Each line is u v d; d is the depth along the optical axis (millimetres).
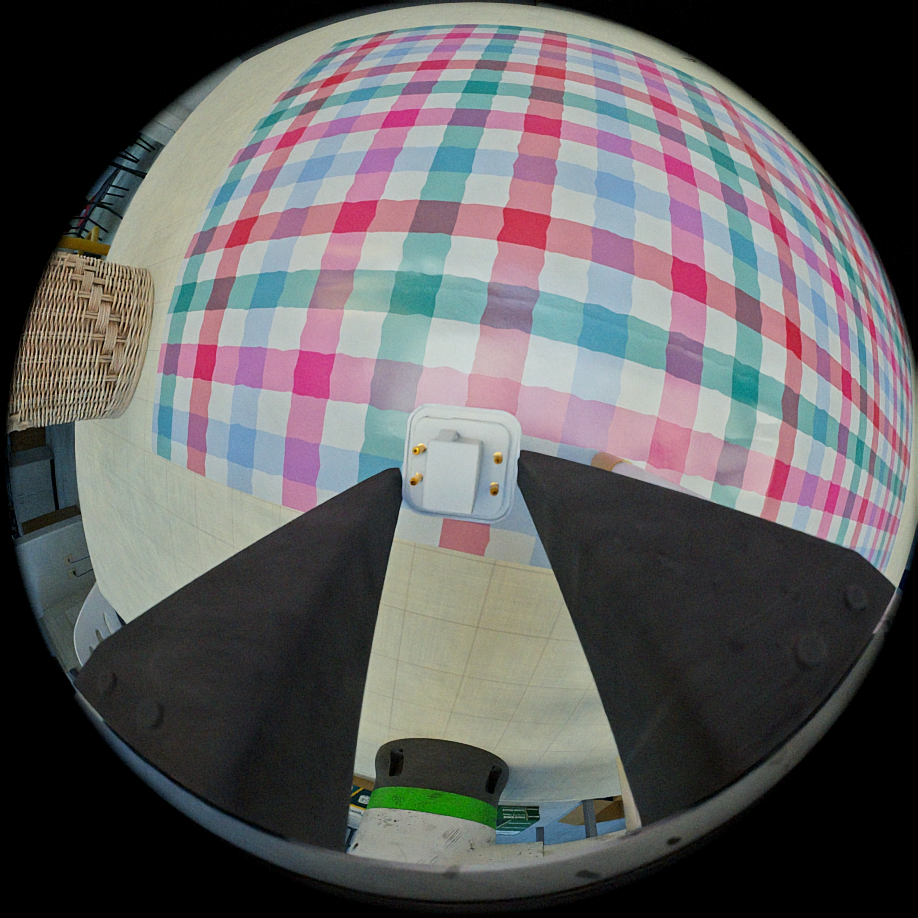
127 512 271
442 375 210
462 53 155
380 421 218
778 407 182
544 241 191
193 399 233
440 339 206
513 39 141
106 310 157
